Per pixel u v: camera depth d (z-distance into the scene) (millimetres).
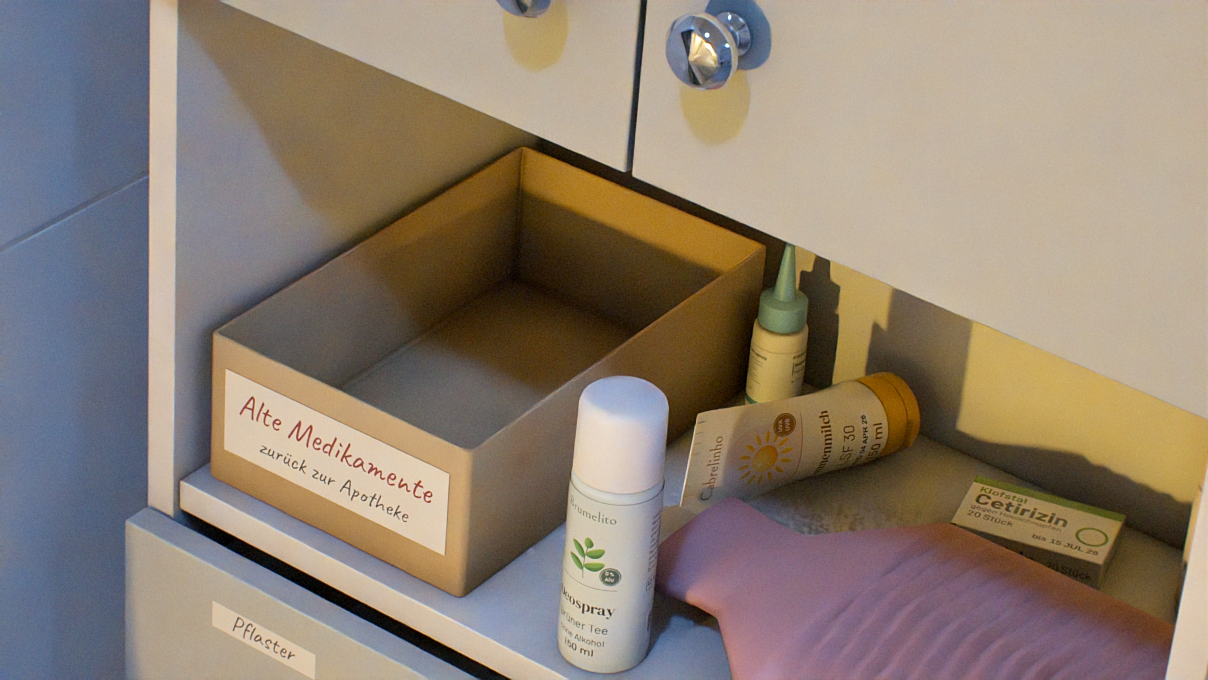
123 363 1933
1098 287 1417
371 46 1610
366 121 1878
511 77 1565
